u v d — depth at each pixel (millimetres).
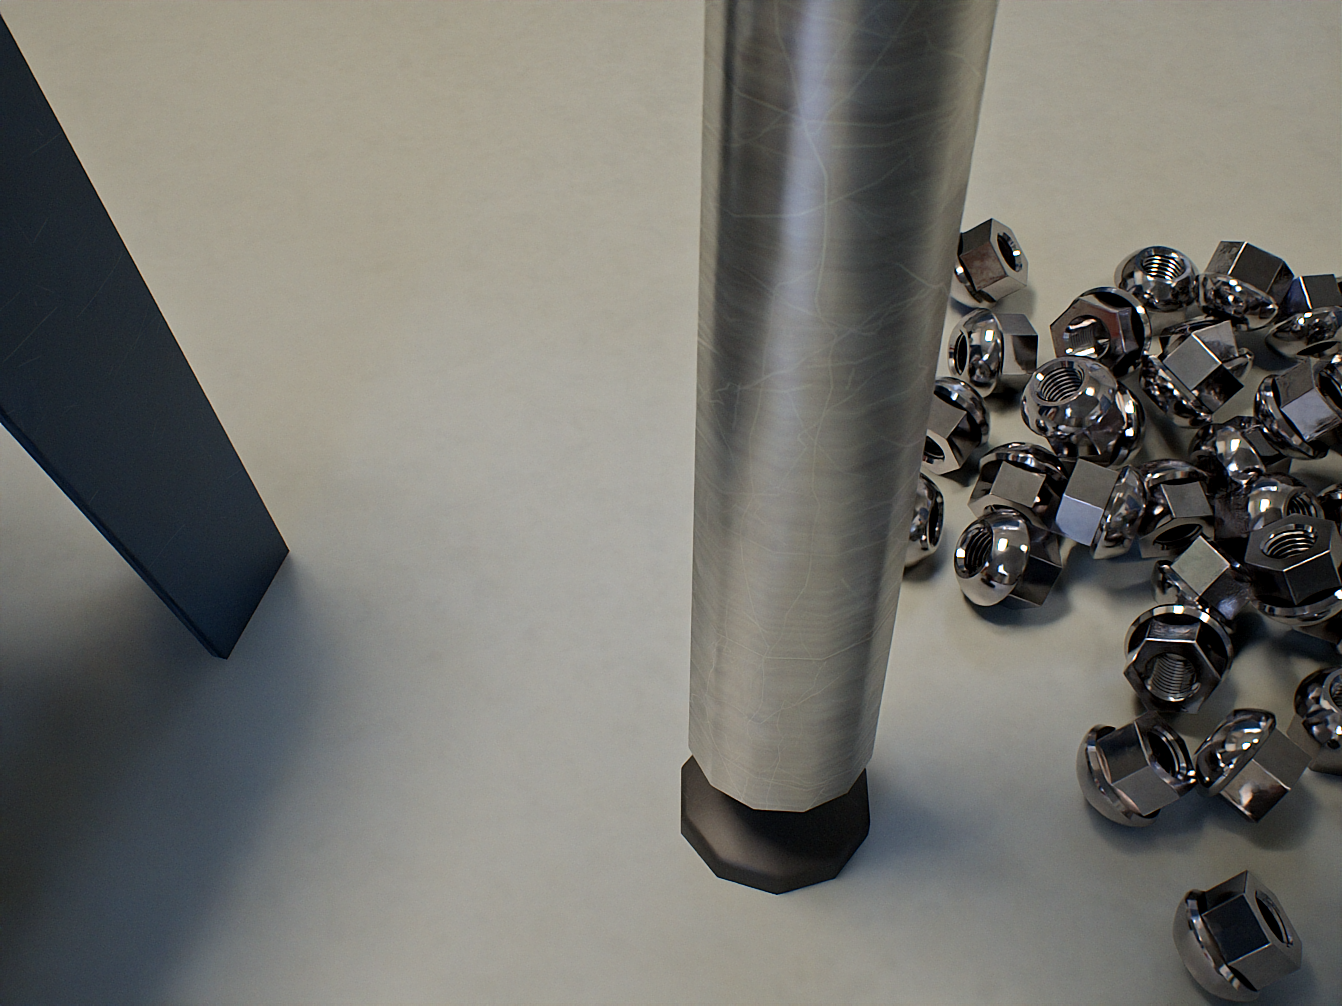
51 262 334
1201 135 556
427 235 525
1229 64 581
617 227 527
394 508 452
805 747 338
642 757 401
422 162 548
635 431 470
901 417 275
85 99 571
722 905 376
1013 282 487
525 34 595
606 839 387
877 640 324
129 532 372
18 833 389
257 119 564
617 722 408
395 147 554
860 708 336
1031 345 465
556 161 548
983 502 435
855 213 238
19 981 365
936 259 253
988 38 231
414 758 401
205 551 403
